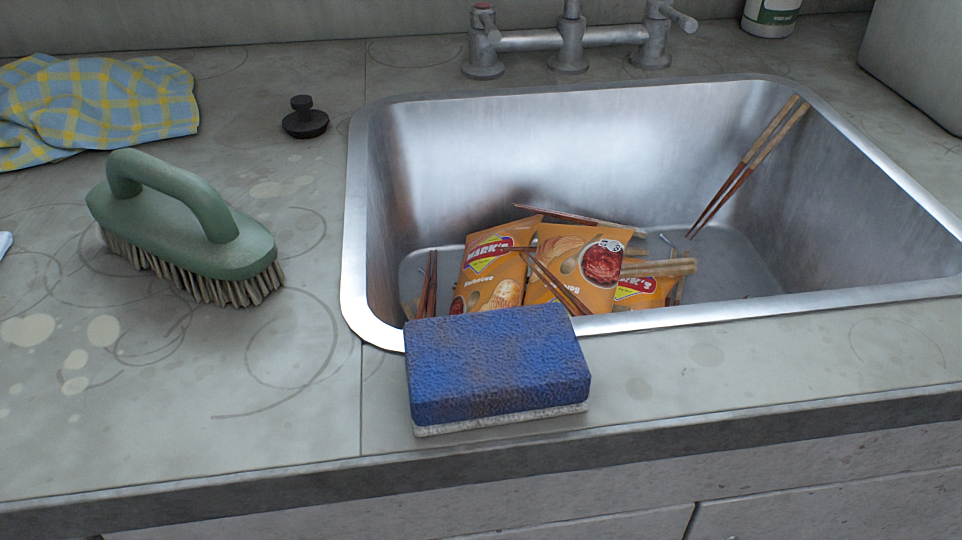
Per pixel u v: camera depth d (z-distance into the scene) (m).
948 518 0.630
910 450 0.527
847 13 0.929
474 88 0.745
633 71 0.780
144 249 0.471
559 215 0.759
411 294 0.778
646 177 0.821
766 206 0.809
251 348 0.445
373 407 0.408
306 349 0.444
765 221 0.813
